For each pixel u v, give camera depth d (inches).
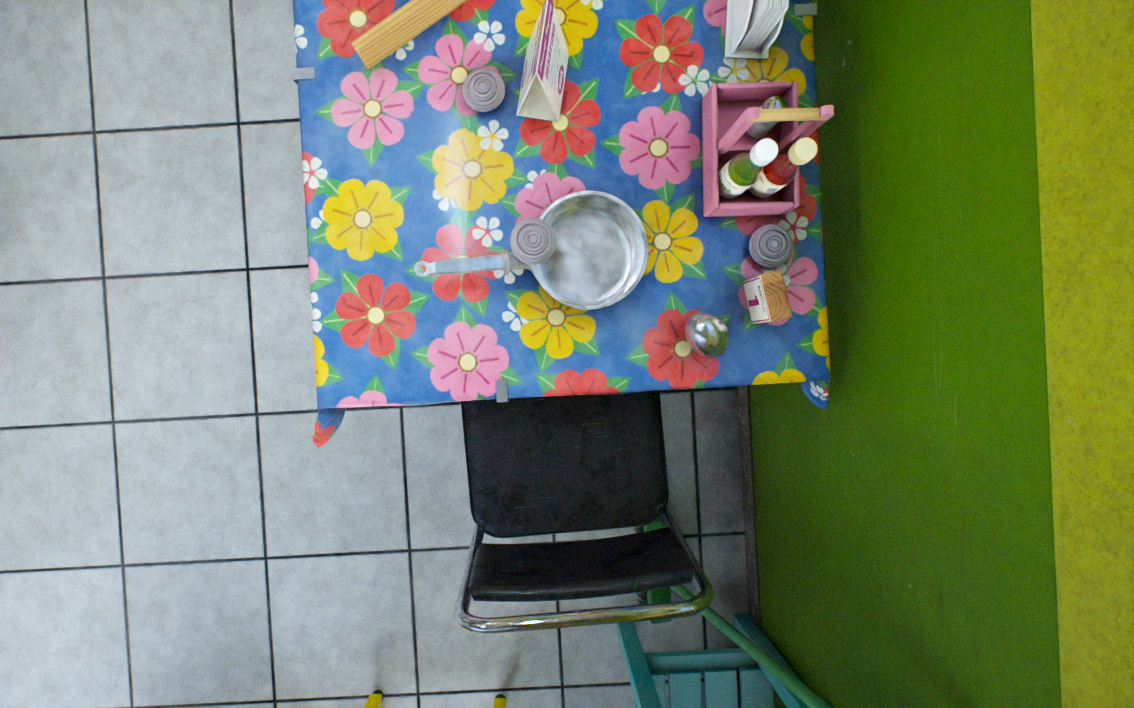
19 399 68.57
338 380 38.48
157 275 68.19
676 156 38.03
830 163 44.16
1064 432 25.54
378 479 68.25
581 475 49.93
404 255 38.32
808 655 52.94
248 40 67.69
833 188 43.92
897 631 38.86
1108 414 23.50
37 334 68.44
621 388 38.29
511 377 38.35
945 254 32.29
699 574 38.35
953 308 31.90
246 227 68.00
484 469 50.09
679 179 38.05
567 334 38.26
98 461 68.58
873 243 39.12
